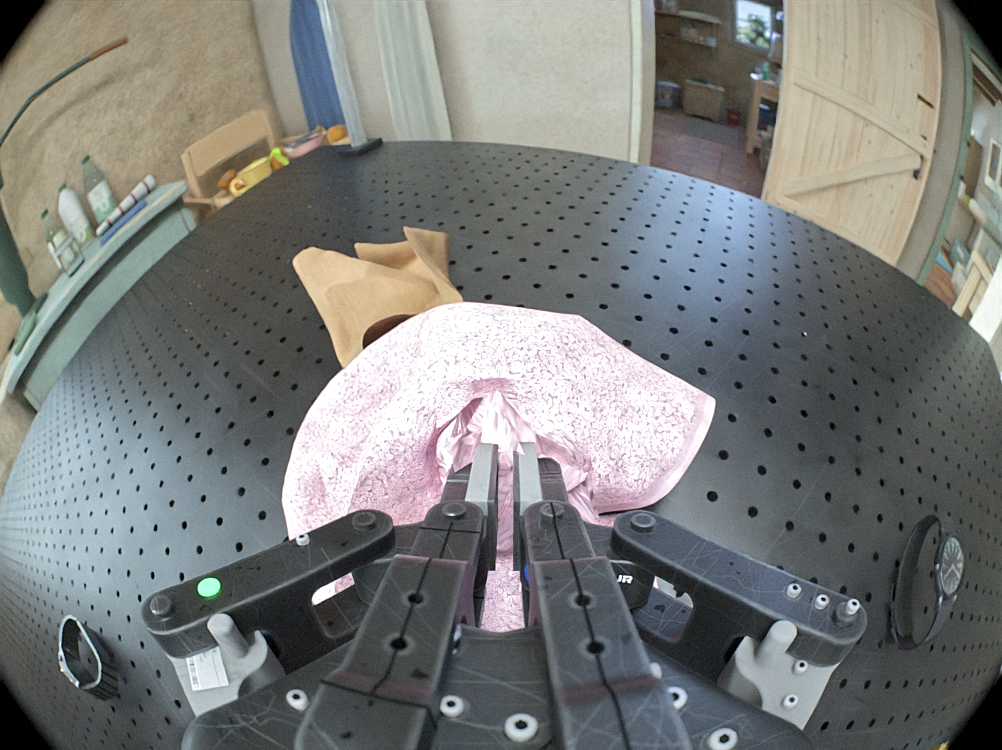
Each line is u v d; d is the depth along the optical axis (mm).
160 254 572
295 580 54
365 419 183
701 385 205
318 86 814
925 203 872
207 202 710
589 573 53
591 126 671
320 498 158
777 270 270
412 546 67
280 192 507
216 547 163
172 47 528
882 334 211
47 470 195
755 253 286
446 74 722
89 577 130
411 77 702
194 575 150
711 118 3356
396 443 113
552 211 344
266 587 50
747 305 244
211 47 662
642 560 64
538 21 528
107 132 502
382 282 253
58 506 167
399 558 56
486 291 274
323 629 58
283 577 54
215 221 499
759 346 219
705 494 165
